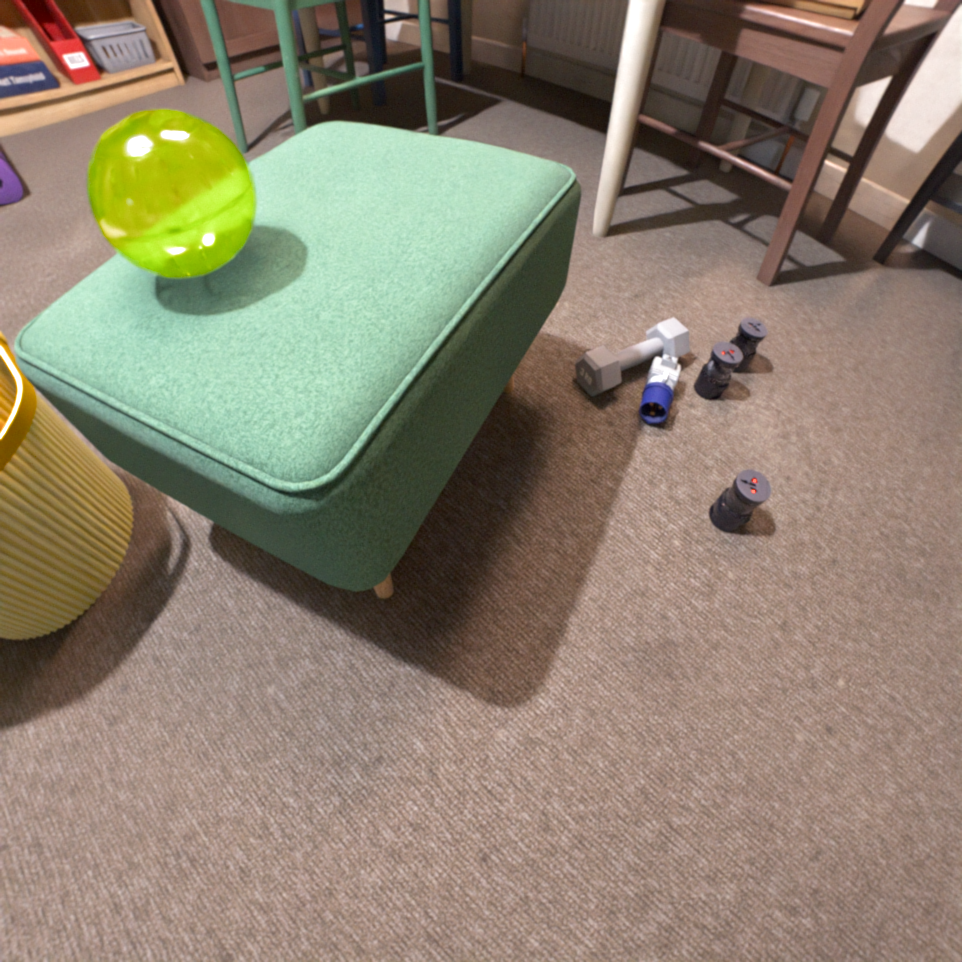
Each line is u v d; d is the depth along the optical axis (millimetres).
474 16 1638
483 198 414
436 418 358
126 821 437
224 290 340
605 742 506
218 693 517
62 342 319
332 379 297
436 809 468
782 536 643
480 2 1579
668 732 512
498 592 593
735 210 1128
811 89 1056
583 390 769
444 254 364
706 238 1039
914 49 725
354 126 500
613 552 625
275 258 361
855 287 985
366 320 322
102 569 558
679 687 538
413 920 411
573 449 708
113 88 1515
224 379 298
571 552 624
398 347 319
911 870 427
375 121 1355
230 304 331
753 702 528
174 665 529
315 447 277
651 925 411
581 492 670
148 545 607
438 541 626
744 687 537
